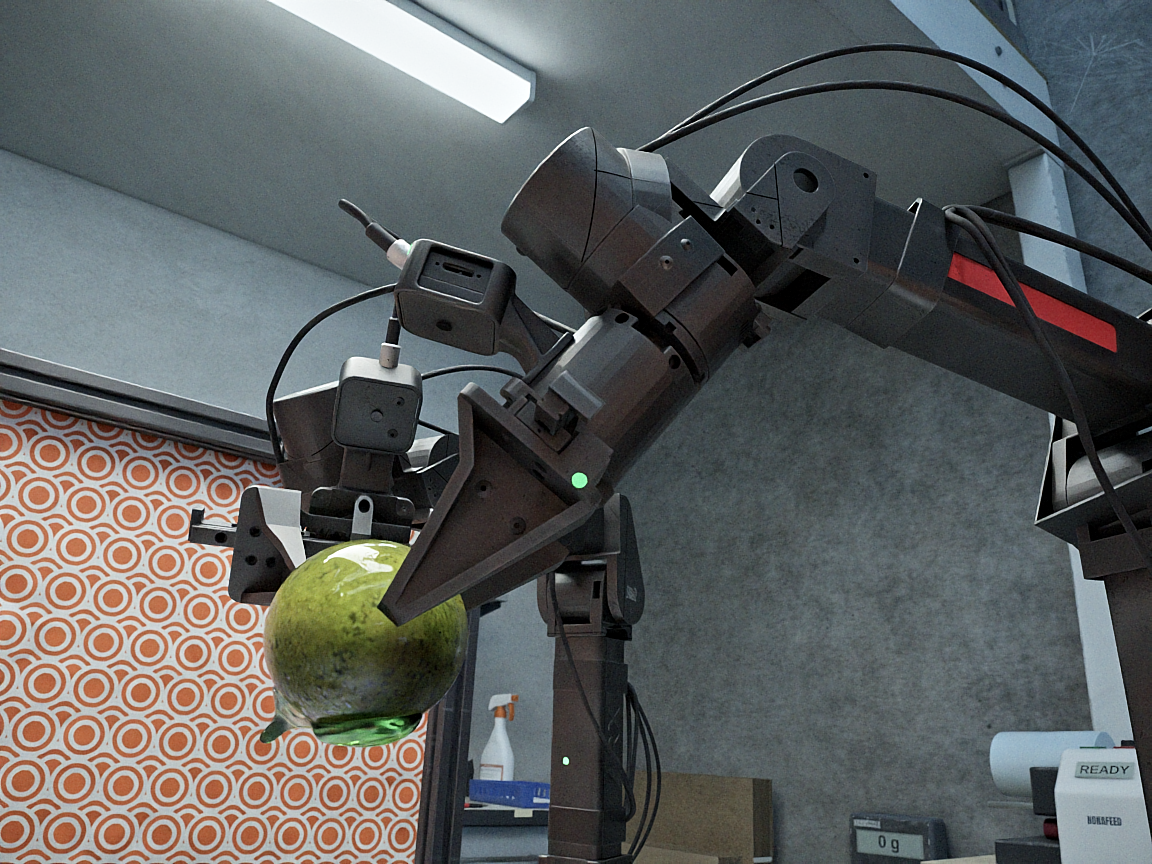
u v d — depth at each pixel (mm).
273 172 2330
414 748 1032
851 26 1768
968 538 2113
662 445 3121
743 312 372
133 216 2451
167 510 926
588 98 2014
